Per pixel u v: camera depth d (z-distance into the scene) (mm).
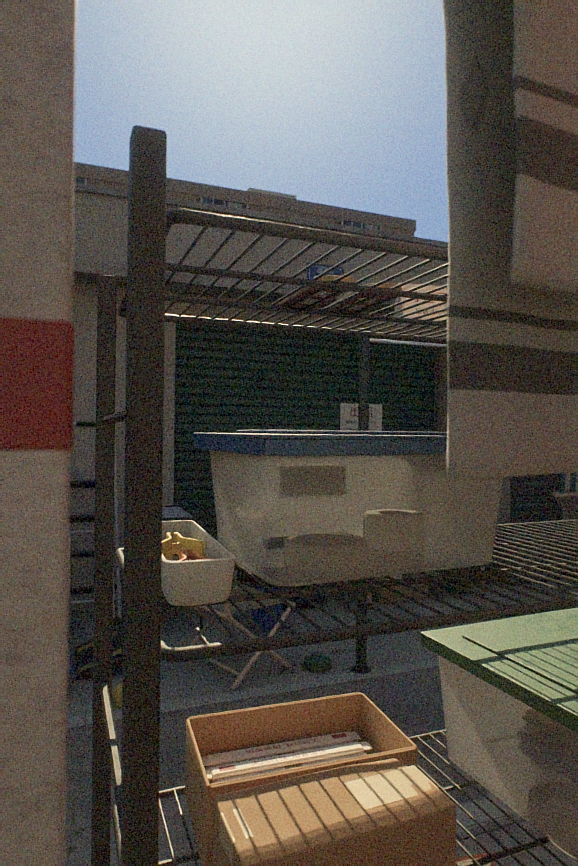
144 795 362
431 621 466
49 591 190
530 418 317
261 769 709
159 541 366
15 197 186
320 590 545
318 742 766
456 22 296
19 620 187
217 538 4443
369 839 506
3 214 185
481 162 300
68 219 193
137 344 361
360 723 814
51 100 190
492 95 304
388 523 709
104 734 713
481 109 302
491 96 304
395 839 516
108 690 682
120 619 3912
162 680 3033
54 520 191
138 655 361
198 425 4654
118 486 4252
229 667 3211
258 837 497
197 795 651
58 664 191
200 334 4655
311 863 484
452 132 295
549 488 6029
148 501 363
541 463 322
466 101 297
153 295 364
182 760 2296
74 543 4140
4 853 185
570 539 849
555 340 330
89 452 4178
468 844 1841
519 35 246
